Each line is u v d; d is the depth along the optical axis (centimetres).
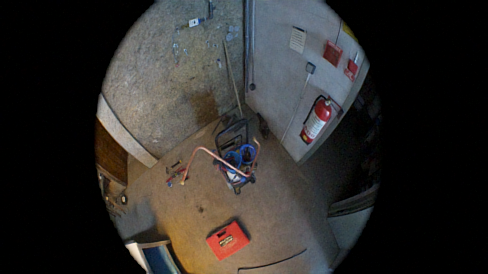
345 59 34.0
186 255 86.2
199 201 126.7
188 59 95.8
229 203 126.4
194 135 176.1
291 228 105.0
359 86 32.2
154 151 138.8
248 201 127.2
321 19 30.4
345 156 144.5
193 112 152.3
